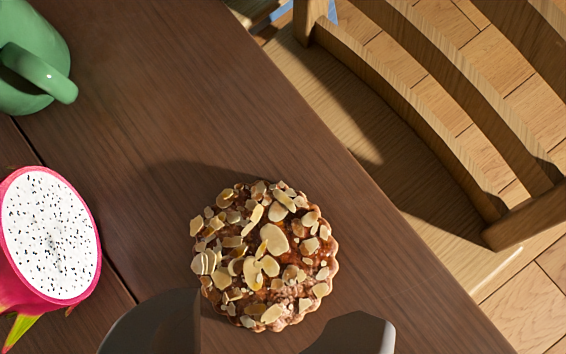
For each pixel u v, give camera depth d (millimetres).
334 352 182
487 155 1115
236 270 362
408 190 673
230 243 365
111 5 427
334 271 362
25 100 392
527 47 414
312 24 674
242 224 368
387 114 693
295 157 388
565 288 1052
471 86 511
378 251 369
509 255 645
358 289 366
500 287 1067
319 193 381
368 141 690
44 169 361
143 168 400
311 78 714
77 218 376
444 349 353
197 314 237
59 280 339
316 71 715
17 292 315
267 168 389
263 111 397
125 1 427
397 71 1169
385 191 676
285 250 361
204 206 389
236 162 392
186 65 411
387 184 677
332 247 363
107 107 412
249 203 371
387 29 567
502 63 1145
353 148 691
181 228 388
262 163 390
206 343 372
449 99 1145
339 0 1215
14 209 324
